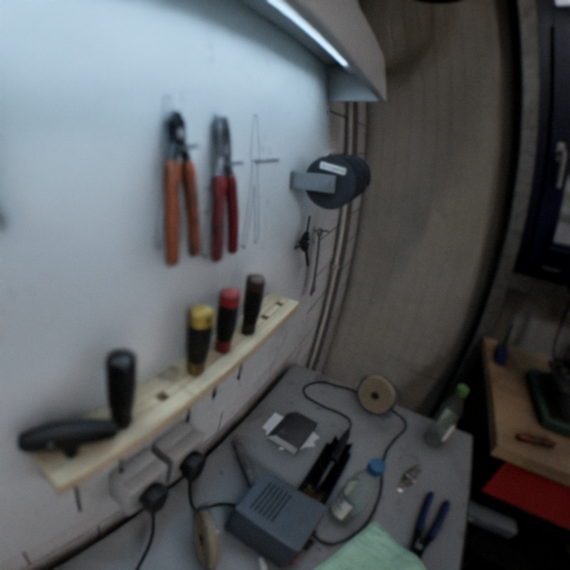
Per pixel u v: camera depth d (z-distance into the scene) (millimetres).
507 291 648
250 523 374
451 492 298
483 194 715
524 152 491
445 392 873
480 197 728
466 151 747
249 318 438
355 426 573
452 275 867
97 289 303
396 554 251
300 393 733
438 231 909
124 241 310
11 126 223
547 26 310
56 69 233
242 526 389
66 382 304
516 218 552
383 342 1166
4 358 258
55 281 273
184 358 417
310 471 497
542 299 511
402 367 1078
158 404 340
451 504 276
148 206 320
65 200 263
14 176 233
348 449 499
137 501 368
